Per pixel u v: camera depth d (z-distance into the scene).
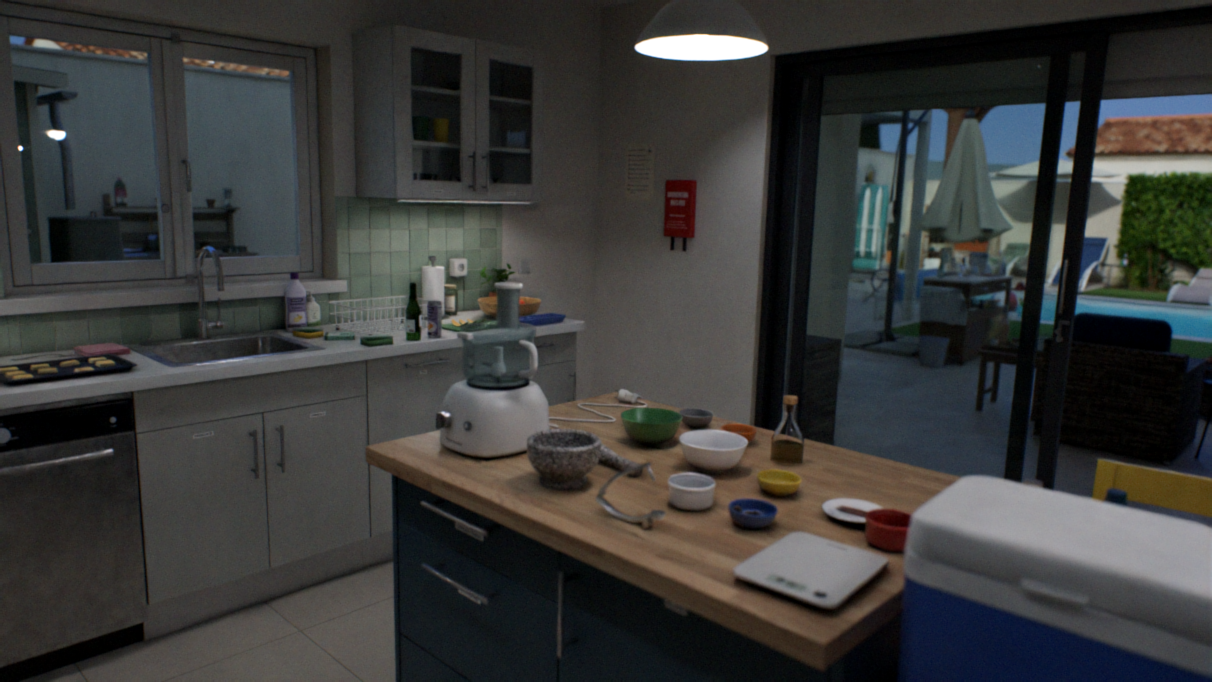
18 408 2.343
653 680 1.417
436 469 1.757
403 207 3.799
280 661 2.653
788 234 3.969
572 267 4.628
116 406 2.517
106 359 2.715
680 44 1.752
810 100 3.759
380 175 3.476
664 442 1.992
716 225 4.136
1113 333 5.133
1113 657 0.938
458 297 4.088
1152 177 15.512
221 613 2.924
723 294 4.151
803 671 1.201
